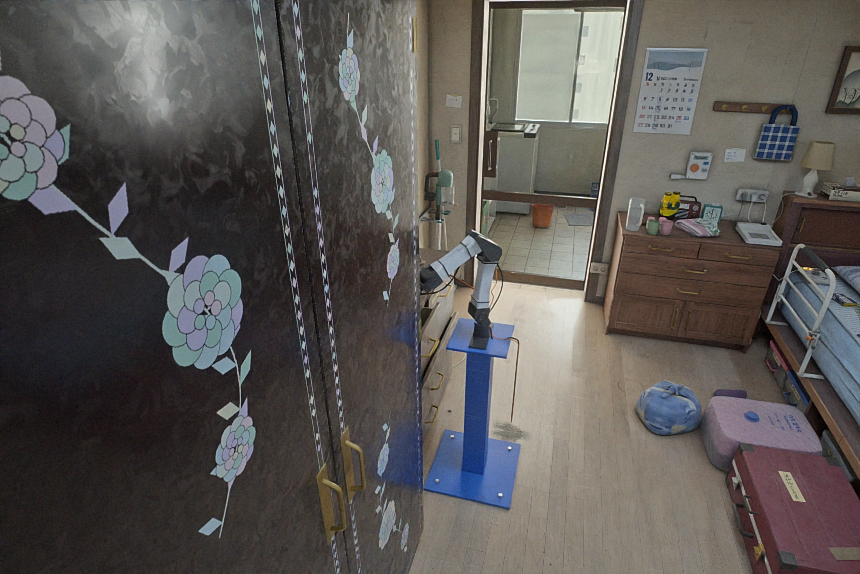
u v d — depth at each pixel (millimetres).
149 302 479
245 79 577
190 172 511
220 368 598
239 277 613
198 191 525
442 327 2472
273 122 642
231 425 633
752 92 2875
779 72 2794
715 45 2824
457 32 3173
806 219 2920
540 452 2404
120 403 459
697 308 3070
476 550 1944
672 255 2968
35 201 361
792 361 2638
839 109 2773
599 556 1915
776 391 2796
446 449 2409
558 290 3925
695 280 2998
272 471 748
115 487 464
